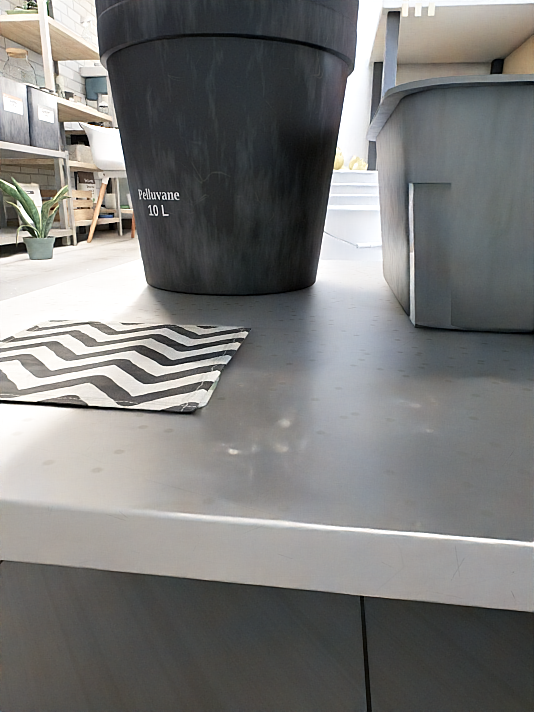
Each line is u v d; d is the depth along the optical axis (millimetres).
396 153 421
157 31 439
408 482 184
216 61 443
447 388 276
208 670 338
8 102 2557
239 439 215
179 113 465
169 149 482
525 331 388
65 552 173
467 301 382
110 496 173
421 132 354
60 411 241
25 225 2450
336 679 333
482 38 1900
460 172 349
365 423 232
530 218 354
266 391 269
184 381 276
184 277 529
